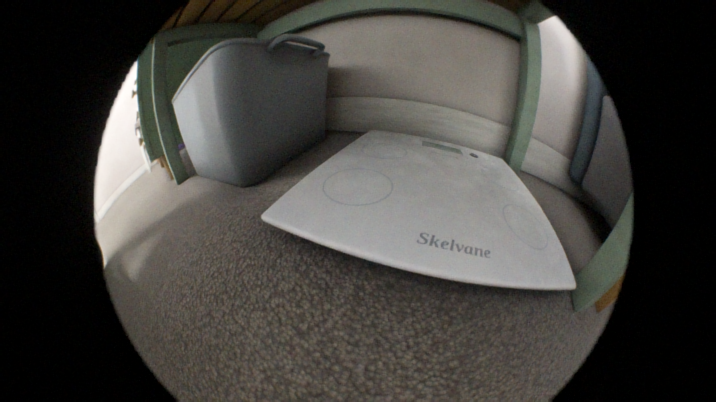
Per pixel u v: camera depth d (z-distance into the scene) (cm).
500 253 8.9
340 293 9.8
